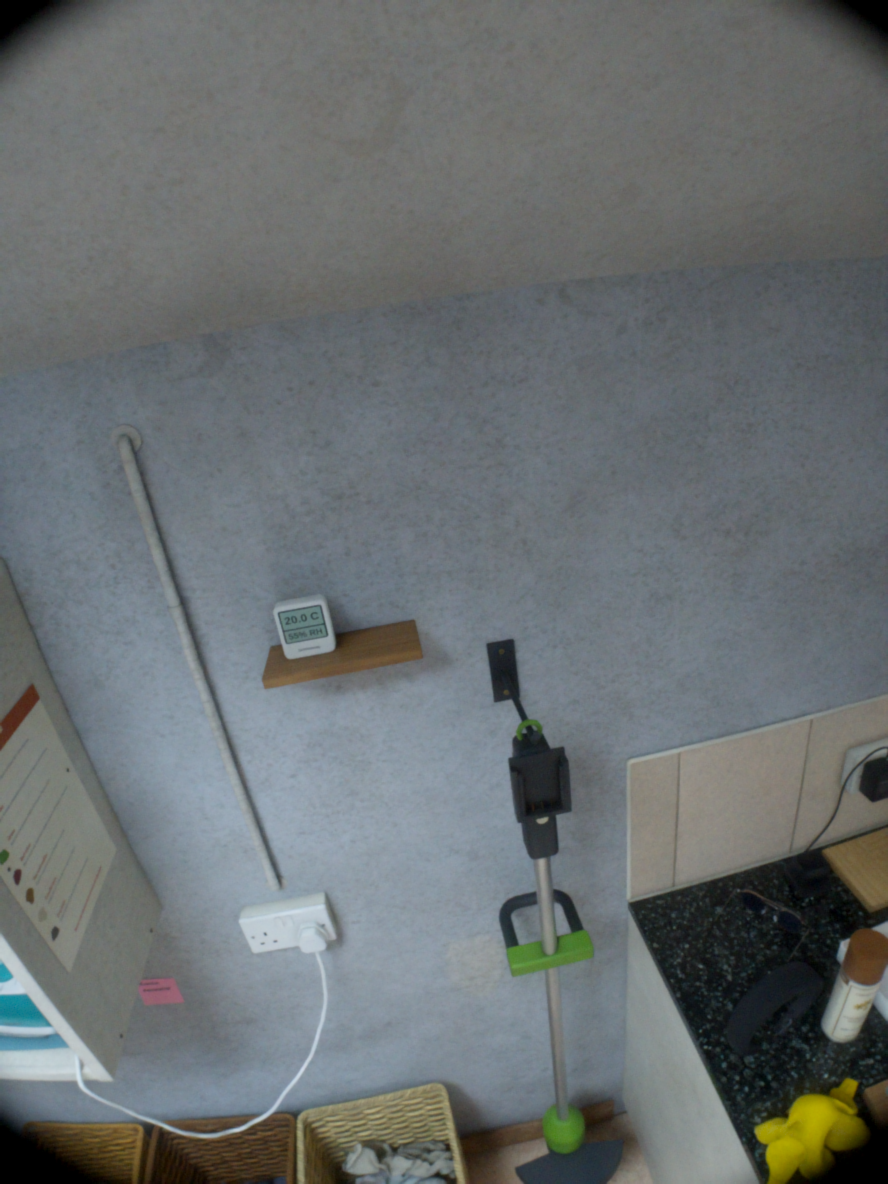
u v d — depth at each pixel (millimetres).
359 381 718
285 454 736
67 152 372
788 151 509
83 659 791
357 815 949
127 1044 1088
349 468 754
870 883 1014
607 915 1125
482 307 708
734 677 961
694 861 1092
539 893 864
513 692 833
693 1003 899
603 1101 1414
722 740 991
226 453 725
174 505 738
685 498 836
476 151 464
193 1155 1215
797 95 433
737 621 924
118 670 804
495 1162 1380
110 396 681
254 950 981
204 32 310
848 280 754
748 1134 701
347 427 735
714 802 1043
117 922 811
